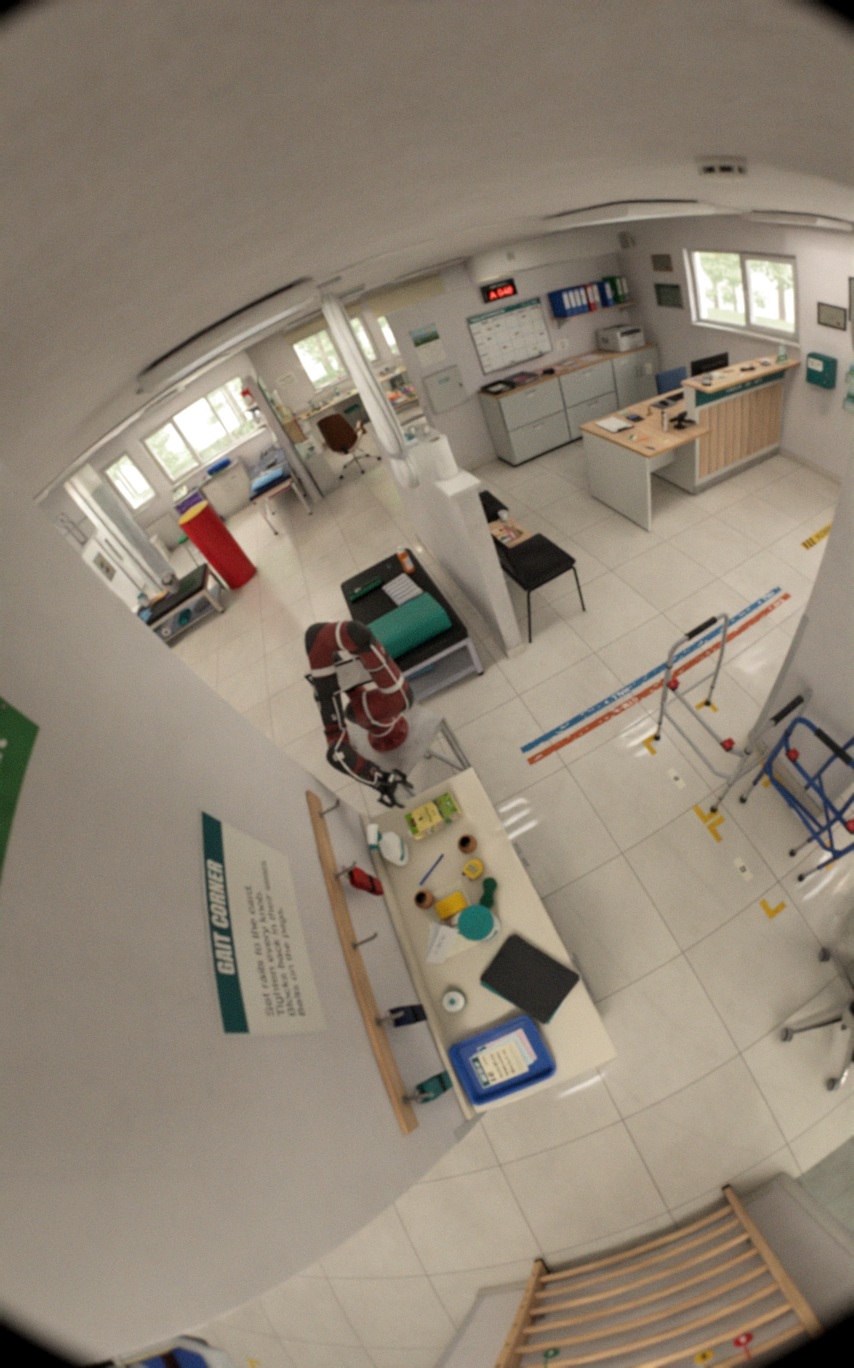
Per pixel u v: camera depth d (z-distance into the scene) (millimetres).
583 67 100
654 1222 706
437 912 1351
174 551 7512
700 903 1655
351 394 7165
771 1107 882
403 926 1368
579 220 1256
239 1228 217
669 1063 1243
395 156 256
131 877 514
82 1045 276
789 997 1182
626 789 2166
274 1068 506
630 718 2411
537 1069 938
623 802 2129
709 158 312
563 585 3279
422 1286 698
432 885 1449
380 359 7365
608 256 3510
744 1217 446
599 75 109
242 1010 538
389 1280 743
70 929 366
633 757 2260
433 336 3836
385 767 1952
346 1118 539
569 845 2100
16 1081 178
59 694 545
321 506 5939
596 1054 912
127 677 743
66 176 76
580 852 2055
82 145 62
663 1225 676
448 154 286
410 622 2710
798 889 1463
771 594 2499
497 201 697
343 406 7704
